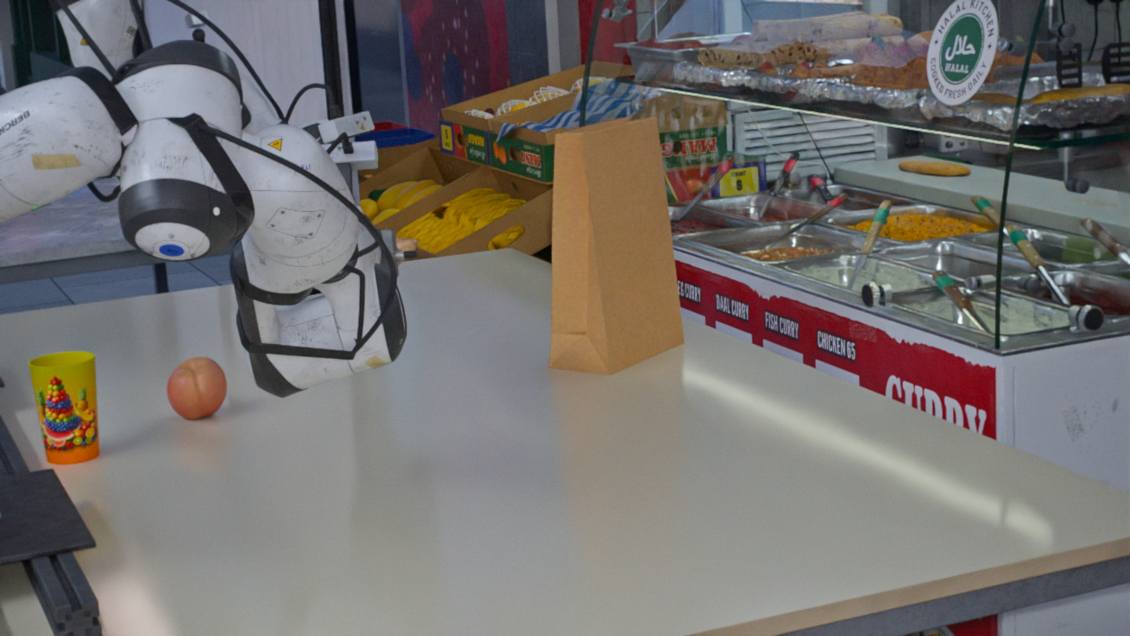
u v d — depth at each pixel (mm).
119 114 1746
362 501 2111
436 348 2821
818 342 2900
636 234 2658
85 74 1747
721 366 2617
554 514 2028
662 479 2128
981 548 1850
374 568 1894
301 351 2064
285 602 1814
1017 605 1830
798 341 2958
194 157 1742
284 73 4440
